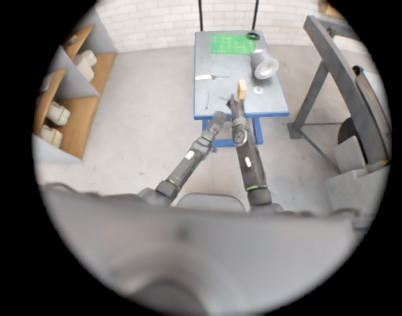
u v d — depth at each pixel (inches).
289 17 63.92
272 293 3.36
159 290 2.80
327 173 49.81
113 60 74.29
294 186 48.50
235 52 38.34
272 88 33.45
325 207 45.43
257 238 3.95
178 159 52.91
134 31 67.37
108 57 73.52
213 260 3.76
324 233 3.91
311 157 52.28
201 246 3.91
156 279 3.52
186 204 37.93
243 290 3.44
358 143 31.16
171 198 19.74
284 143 54.61
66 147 53.30
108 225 4.10
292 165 51.31
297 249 3.79
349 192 26.50
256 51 37.87
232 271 3.64
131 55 76.06
